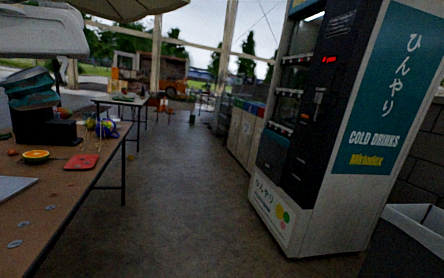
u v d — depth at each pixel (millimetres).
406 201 1550
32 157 757
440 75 1164
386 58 1031
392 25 980
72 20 355
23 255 426
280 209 1440
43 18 335
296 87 1725
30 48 329
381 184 1338
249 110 2701
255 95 4234
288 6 1512
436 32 1061
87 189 679
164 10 3491
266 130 1712
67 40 353
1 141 932
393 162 1298
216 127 4443
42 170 746
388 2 937
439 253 802
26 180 653
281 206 1431
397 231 942
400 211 1034
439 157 1391
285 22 1536
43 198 601
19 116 900
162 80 10873
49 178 704
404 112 1184
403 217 920
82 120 1469
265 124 1762
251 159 2544
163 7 3506
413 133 1261
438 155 1396
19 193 608
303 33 1593
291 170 1351
